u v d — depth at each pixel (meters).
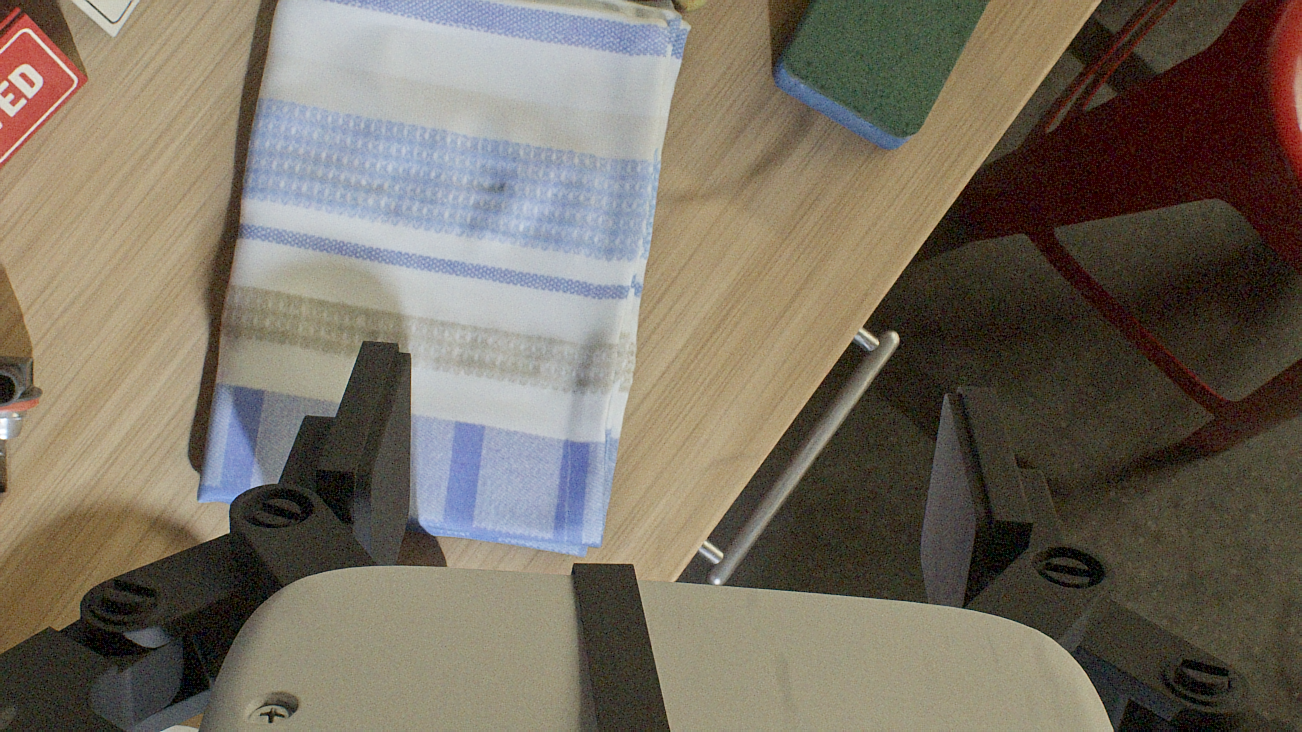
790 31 0.803
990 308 1.694
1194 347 1.714
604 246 0.765
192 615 0.228
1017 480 0.253
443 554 0.765
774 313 0.791
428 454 0.749
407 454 0.283
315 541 0.233
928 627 0.214
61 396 0.752
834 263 0.796
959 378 1.684
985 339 1.691
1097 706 0.206
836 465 1.663
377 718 0.189
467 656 0.200
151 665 0.226
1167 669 0.230
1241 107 1.283
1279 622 1.700
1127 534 1.690
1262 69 1.263
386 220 0.762
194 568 0.235
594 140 0.770
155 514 0.752
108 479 0.751
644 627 0.206
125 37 0.768
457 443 0.752
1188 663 0.230
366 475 0.246
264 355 0.749
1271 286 1.729
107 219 0.761
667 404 0.782
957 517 0.261
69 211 0.759
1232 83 1.294
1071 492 1.687
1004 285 1.698
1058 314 1.701
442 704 0.191
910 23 0.777
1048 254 1.592
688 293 0.787
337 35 0.764
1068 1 0.820
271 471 0.743
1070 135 1.511
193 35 0.772
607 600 0.211
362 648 0.201
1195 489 1.702
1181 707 0.225
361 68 0.763
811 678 0.200
